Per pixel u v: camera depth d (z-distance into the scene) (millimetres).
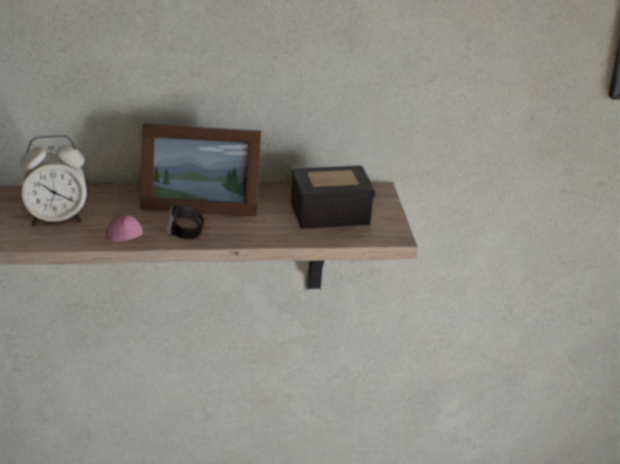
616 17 1585
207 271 1749
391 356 1890
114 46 1523
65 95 1554
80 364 1822
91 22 1499
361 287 1801
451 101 1632
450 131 1660
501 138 1677
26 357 1801
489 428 2016
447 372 1926
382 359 1891
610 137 1699
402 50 1578
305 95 1600
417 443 2014
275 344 1845
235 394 1896
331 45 1561
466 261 1798
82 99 1561
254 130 1543
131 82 1556
